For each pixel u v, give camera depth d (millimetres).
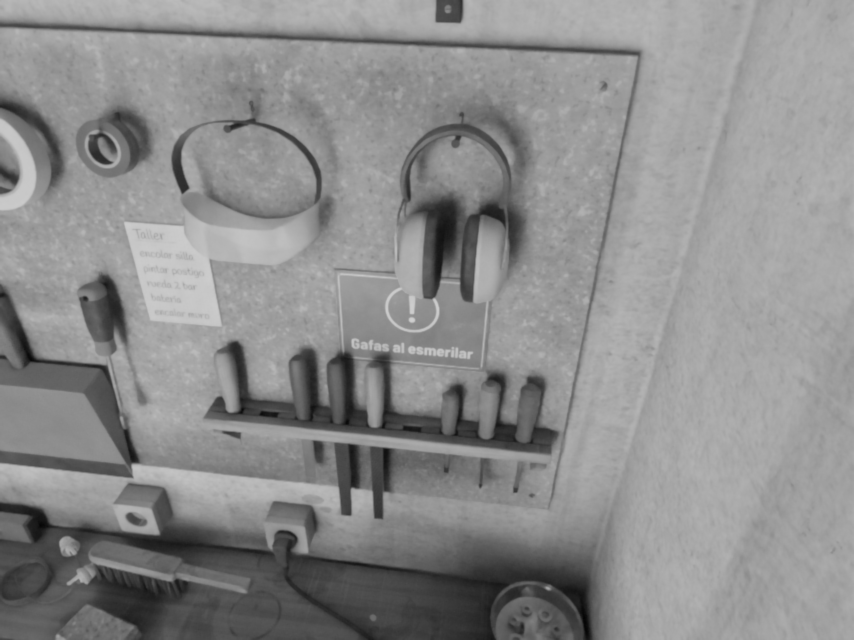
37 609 1005
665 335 750
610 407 839
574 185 652
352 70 616
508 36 603
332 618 1004
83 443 926
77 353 874
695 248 669
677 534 650
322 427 833
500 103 616
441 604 1030
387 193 683
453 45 602
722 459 553
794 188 462
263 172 688
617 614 861
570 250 694
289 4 612
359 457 919
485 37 606
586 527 977
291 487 1012
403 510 1009
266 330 810
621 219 691
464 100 618
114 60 640
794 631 413
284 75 627
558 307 736
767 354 484
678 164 650
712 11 569
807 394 422
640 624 752
